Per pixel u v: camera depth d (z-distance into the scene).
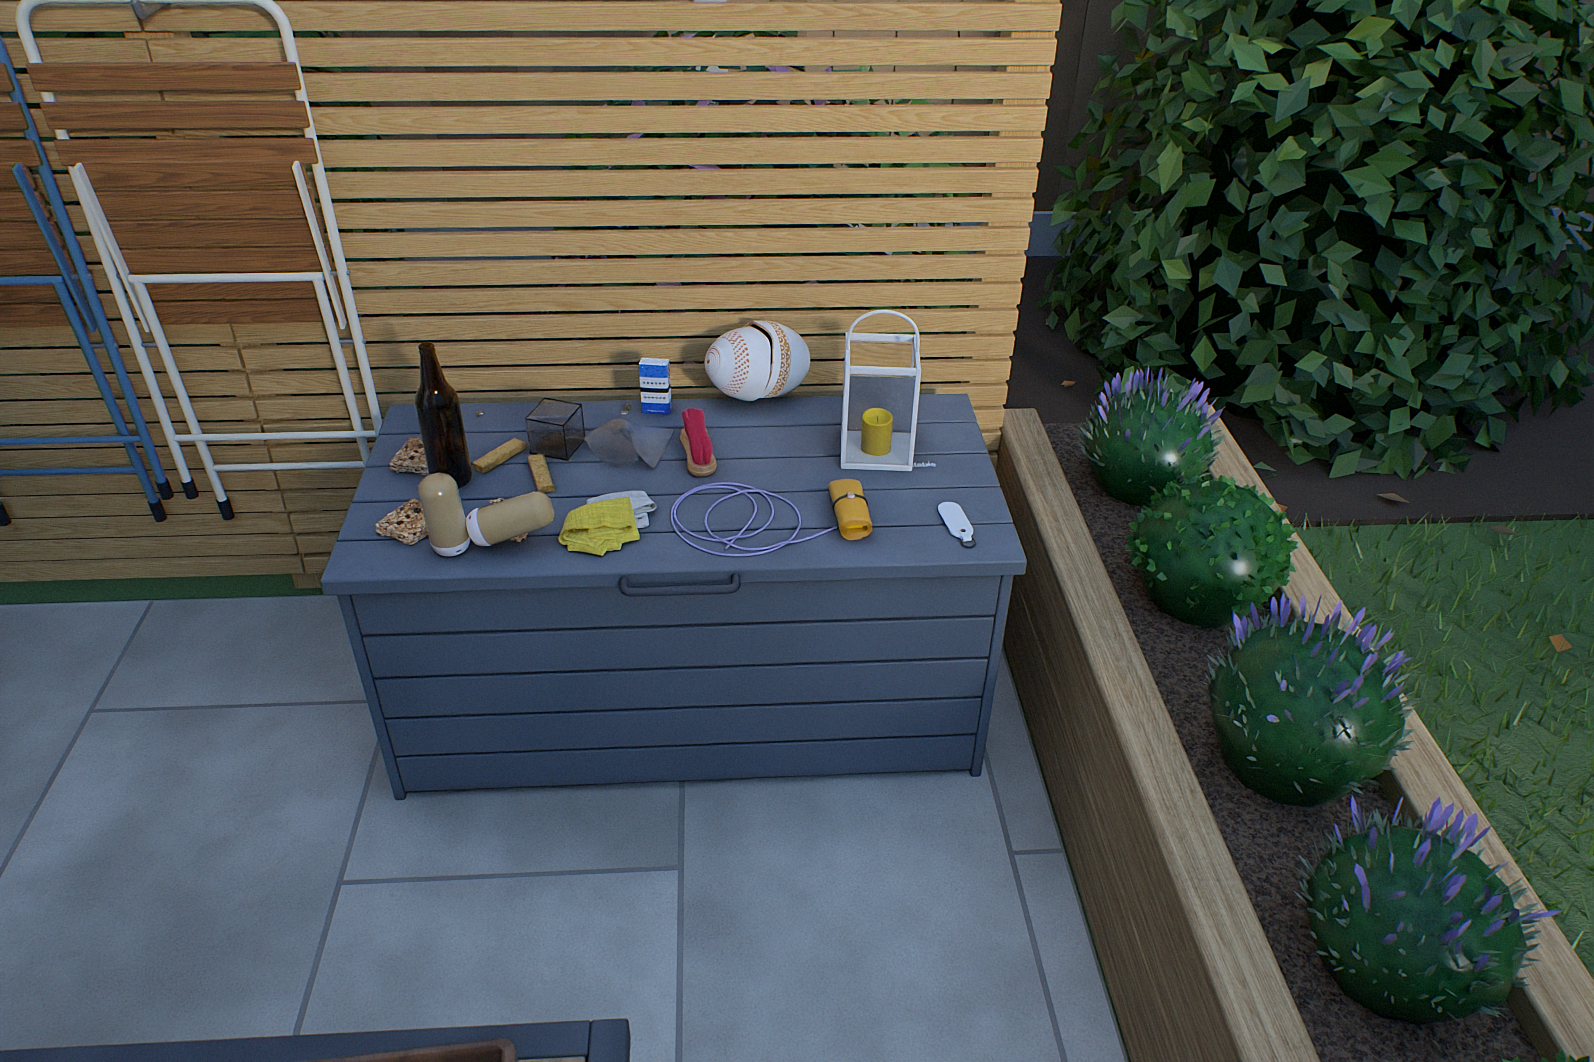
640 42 2.037
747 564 1.939
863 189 2.221
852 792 2.275
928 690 2.155
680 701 2.130
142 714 2.405
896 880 2.116
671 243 2.260
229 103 1.972
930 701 2.174
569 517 1.994
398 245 2.226
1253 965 1.540
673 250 2.269
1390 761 1.827
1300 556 2.233
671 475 2.139
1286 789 1.765
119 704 2.426
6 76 1.923
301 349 2.342
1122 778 1.849
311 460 2.496
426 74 2.051
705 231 2.255
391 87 2.053
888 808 2.246
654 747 2.202
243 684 2.478
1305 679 1.707
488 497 2.078
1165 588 2.093
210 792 2.248
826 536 2.003
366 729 2.383
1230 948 1.560
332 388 2.398
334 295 2.206
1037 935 2.031
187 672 2.504
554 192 2.185
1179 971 1.634
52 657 2.533
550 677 2.073
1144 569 2.121
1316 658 1.720
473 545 1.966
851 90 2.109
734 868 2.131
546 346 2.373
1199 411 2.366
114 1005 1.899
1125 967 1.858
